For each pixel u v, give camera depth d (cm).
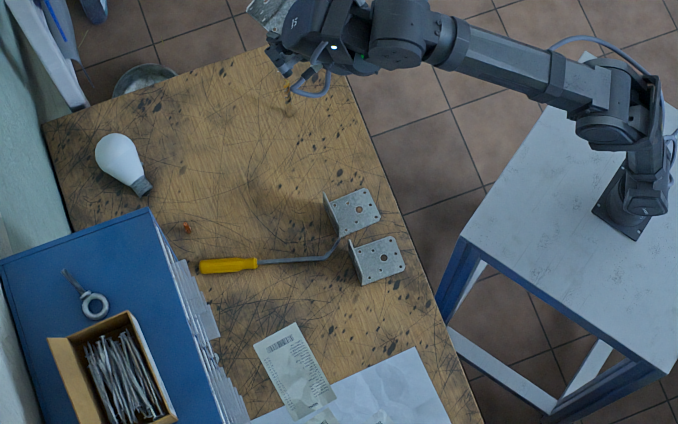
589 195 170.3
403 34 118.9
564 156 171.9
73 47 180.4
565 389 243.1
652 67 274.6
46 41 153.5
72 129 174.2
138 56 274.5
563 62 127.9
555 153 172.0
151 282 106.1
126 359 103.3
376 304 167.3
